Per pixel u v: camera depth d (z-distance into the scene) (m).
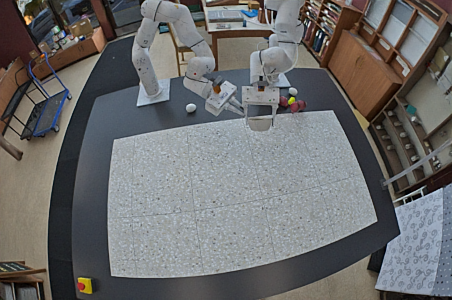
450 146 0.845
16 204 1.388
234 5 1.979
